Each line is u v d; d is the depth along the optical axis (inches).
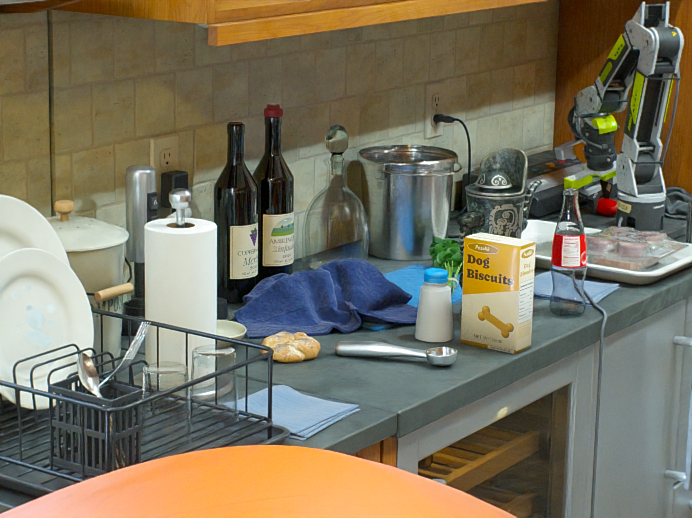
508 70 151.56
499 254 106.03
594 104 141.35
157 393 81.30
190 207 118.29
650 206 136.63
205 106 118.03
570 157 153.62
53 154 106.82
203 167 118.81
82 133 108.47
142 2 100.67
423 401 97.70
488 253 106.47
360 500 5.90
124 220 112.92
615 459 122.81
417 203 128.36
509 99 152.46
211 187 119.86
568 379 114.73
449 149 145.31
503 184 110.97
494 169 111.32
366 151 132.93
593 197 144.90
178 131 116.08
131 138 112.31
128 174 107.58
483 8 121.76
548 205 144.12
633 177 136.75
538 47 155.41
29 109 104.65
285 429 89.90
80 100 107.88
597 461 120.36
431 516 5.77
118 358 89.52
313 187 129.89
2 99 102.70
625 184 137.79
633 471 125.73
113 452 80.23
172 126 115.49
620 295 120.94
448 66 143.23
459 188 147.60
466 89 146.15
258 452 6.59
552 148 160.46
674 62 134.18
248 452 6.62
